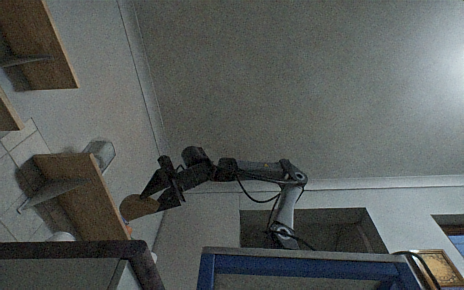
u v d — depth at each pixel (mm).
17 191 888
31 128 955
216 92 2051
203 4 1707
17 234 882
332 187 2534
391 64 1915
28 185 933
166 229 2221
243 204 2427
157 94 2066
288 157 2403
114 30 1591
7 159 856
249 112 2147
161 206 755
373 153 2368
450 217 2248
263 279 532
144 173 1970
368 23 1762
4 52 859
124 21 1714
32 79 939
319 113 2146
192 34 1812
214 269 470
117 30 1629
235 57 1897
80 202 1079
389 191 2475
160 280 568
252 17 1748
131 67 1810
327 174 2514
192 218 2307
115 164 1547
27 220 924
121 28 1682
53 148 1060
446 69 1932
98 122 1386
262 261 477
